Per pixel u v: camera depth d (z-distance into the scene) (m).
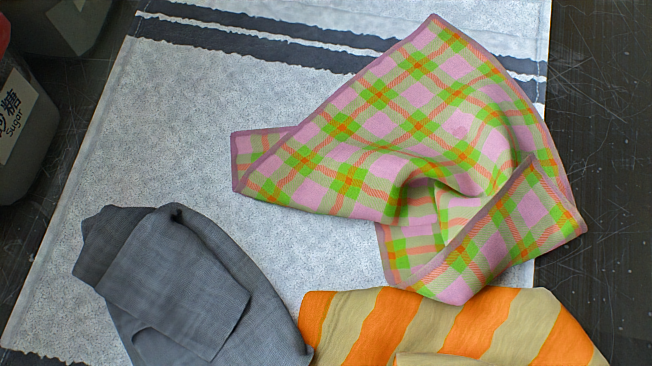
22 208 0.330
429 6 0.377
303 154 0.328
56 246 0.318
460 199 0.292
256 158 0.334
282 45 0.369
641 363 0.283
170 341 0.291
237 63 0.364
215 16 0.381
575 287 0.299
